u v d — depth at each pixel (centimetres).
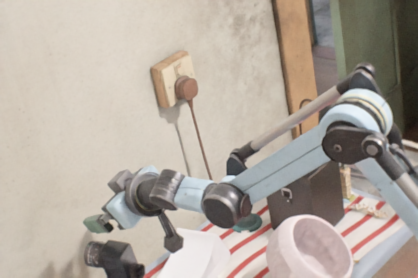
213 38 153.7
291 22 167.2
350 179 154.9
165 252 143.8
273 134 99.8
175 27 145.7
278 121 175.1
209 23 151.9
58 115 131.1
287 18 165.9
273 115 173.3
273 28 166.2
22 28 122.2
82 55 131.7
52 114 130.1
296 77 173.1
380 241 134.4
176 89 144.5
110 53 136.0
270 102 171.4
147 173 119.0
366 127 82.5
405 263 255.7
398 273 252.1
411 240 265.8
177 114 151.4
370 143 79.2
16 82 123.7
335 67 394.0
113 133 140.8
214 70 156.1
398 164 79.3
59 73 129.2
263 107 170.1
